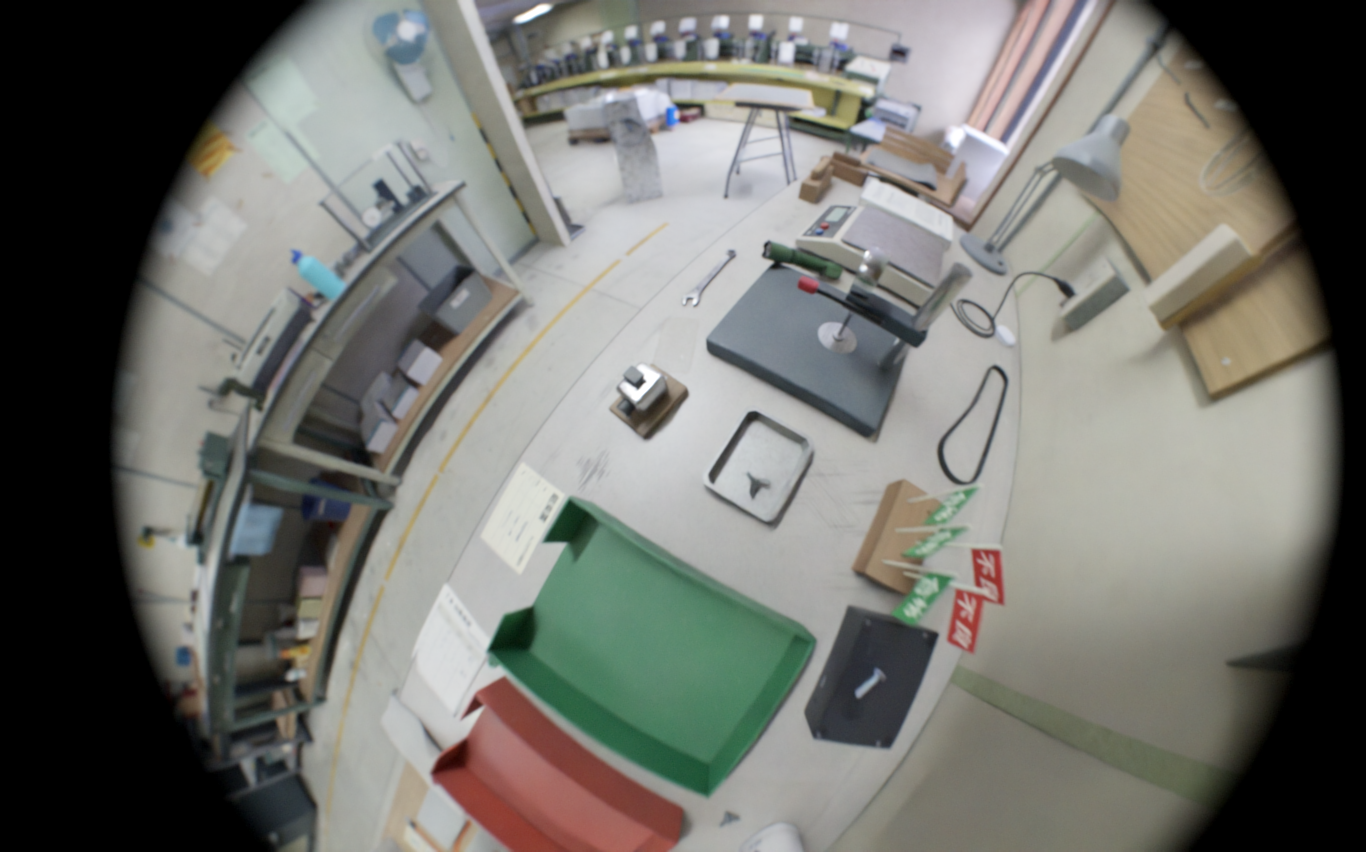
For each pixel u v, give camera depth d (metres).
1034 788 0.081
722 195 1.868
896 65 1.822
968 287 0.485
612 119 1.179
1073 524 0.211
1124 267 0.178
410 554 0.997
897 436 0.366
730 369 0.395
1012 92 0.654
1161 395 0.125
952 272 0.202
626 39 2.482
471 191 1.039
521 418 1.237
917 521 0.291
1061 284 0.268
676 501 0.338
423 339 1.243
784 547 0.322
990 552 0.180
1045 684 0.145
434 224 0.975
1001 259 0.519
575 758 0.209
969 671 0.244
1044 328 0.373
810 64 2.056
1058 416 0.294
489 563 0.305
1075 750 0.076
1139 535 0.122
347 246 0.604
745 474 0.348
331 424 0.890
